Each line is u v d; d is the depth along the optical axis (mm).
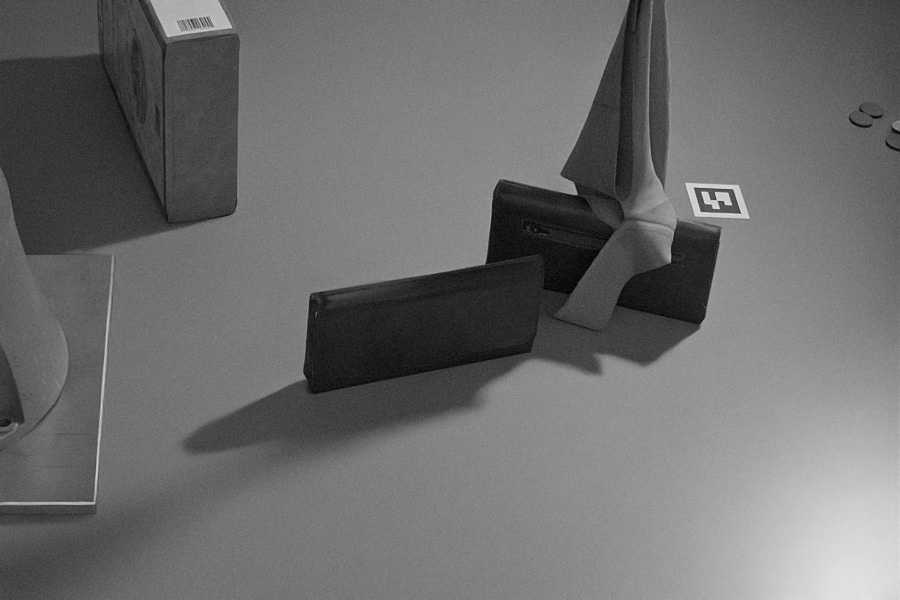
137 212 1662
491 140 1766
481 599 1371
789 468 1482
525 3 1948
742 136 1800
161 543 1392
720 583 1394
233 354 1538
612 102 1458
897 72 1910
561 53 1882
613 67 1452
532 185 1720
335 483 1443
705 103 1836
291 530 1408
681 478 1467
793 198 1734
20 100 1778
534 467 1466
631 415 1513
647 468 1473
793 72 1891
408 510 1428
